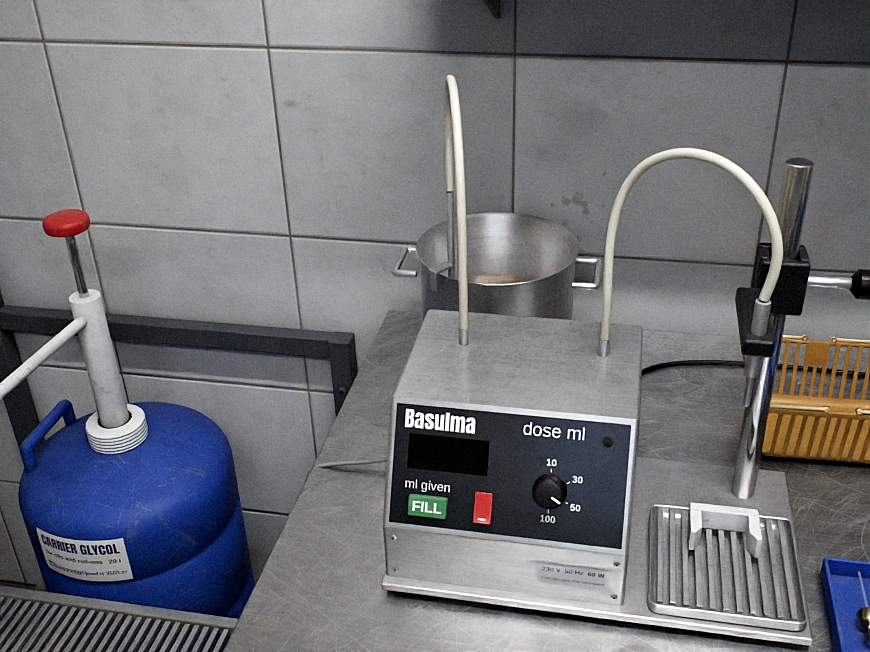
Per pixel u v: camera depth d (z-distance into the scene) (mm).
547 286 1034
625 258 1214
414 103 1165
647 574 866
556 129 1146
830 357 1188
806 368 1085
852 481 990
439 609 858
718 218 1163
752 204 1146
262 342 1357
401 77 1151
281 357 1402
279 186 1259
